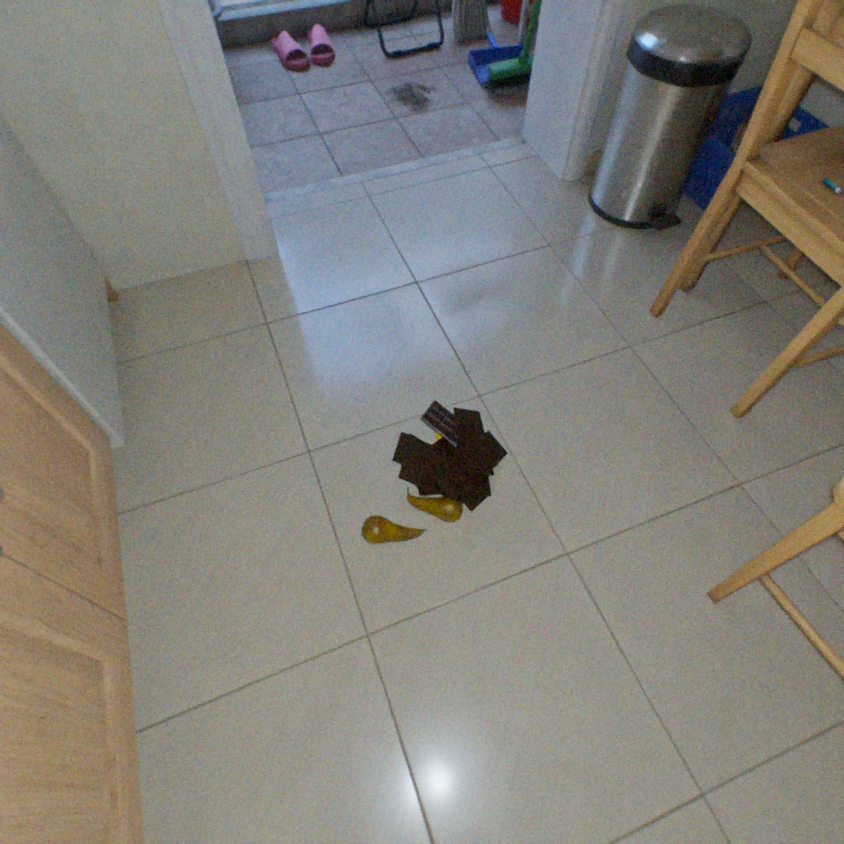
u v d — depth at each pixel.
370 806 0.948
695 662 1.075
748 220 1.813
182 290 1.633
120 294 1.623
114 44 1.191
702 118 1.512
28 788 0.608
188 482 1.285
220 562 1.180
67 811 0.660
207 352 1.503
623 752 0.993
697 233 1.365
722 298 1.618
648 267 1.692
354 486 1.280
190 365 1.477
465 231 1.786
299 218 1.819
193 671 1.064
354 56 2.430
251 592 1.145
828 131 1.256
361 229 1.790
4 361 0.852
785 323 1.563
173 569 1.172
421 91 2.269
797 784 0.971
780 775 0.977
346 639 1.094
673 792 0.962
